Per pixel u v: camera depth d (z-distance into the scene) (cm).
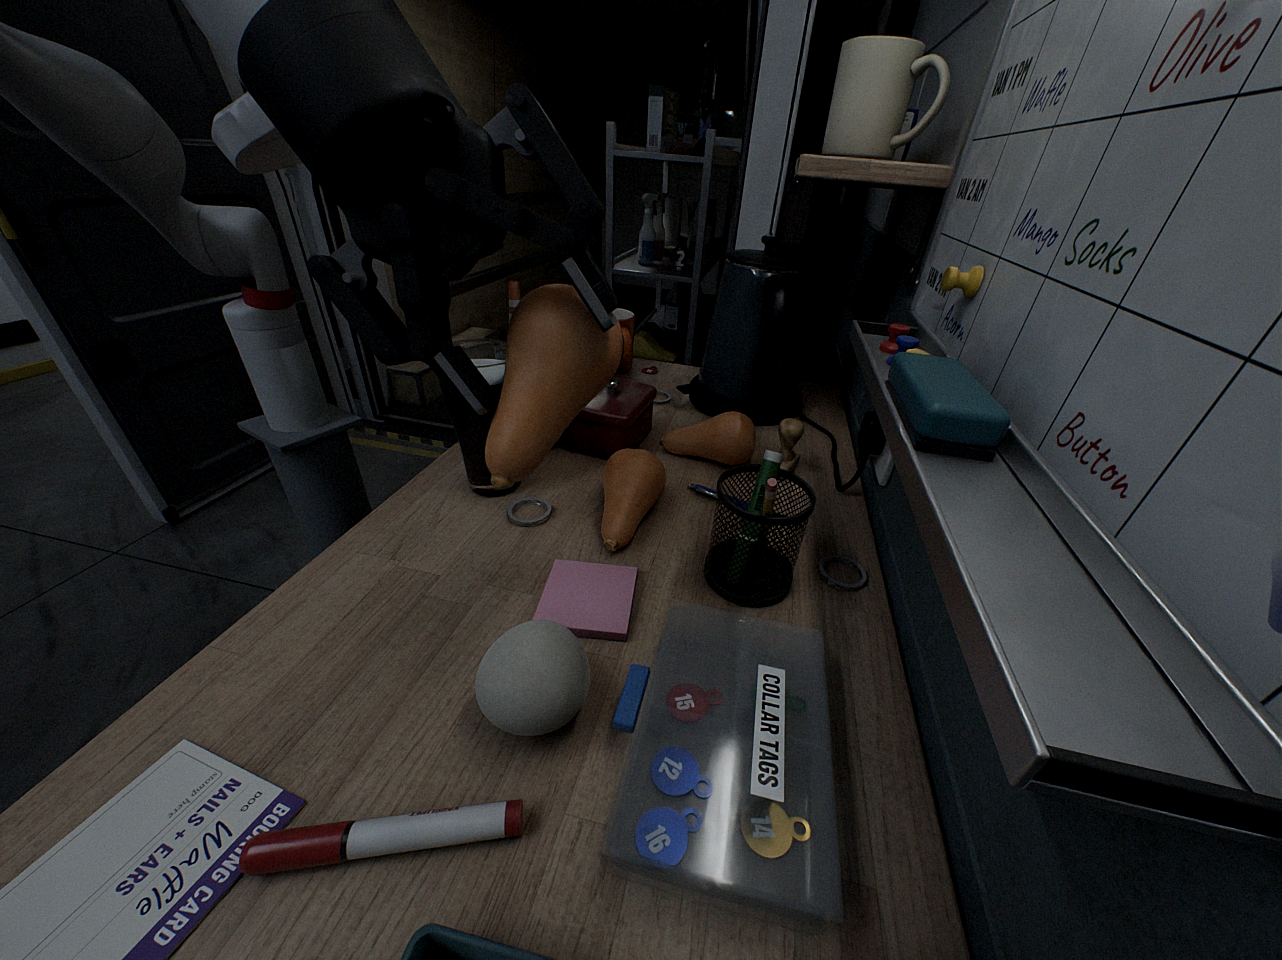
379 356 25.6
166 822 26.6
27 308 131.9
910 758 32.7
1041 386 25.7
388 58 19.7
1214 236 17.1
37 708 117.8
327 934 23.5
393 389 263.5
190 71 154.2
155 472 164.2
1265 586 13.5
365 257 24.7
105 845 25.6
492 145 22.4
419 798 28.7
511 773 30.2
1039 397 25.7
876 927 25.2
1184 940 15.4
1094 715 14.3
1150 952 16.4
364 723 32.1
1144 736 13.9
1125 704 14.7
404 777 29.5
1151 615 16.3
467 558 45.5
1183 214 18.6
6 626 135.7
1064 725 14.0
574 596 41.2
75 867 24.8
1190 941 15.2
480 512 51.3
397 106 20.1
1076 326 23.7
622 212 519.9
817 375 127.5
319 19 18.6
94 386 146.0
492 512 51.5
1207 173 17.8
